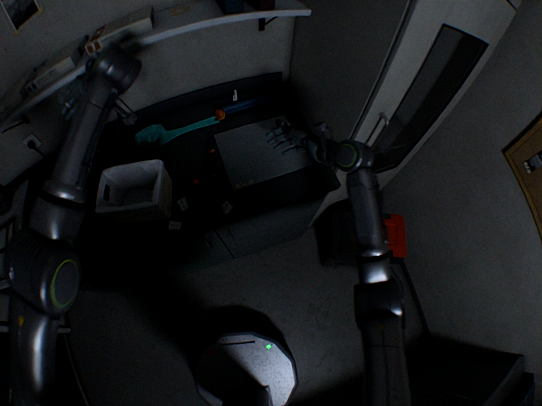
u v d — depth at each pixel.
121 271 0.868
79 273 0.243
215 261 1.268
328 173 0.797
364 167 0.457
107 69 0.237
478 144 0.672
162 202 0.633
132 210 0.576
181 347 1.222
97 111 0.243
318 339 1.284
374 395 0.238
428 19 0.292
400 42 0.355
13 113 0.333
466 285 0.874
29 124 0.549
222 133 0.844
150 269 0.985
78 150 0.229
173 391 1.078
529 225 0.473
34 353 0.125
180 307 1.334
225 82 0.903
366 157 0.446
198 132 0.855
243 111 0.893
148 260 0.854
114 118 0.807
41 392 0.104
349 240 1.077
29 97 0.354
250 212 0.728
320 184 0.778
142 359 1.152
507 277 0.596
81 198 0.243
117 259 0.665
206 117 0.888
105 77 0.243
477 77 0.549
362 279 0.427
